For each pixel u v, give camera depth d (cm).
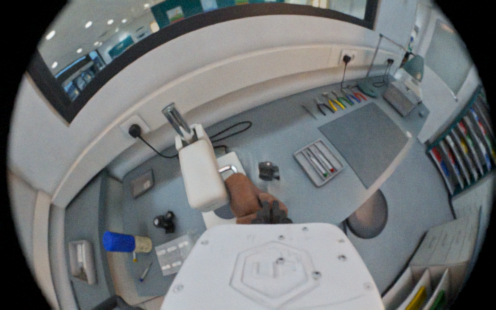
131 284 29.3
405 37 36.1
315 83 61.6
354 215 57.3
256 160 46.4
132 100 32.1
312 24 33.2
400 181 101.1
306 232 7.7
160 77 32.1
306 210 36.8
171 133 51.2
